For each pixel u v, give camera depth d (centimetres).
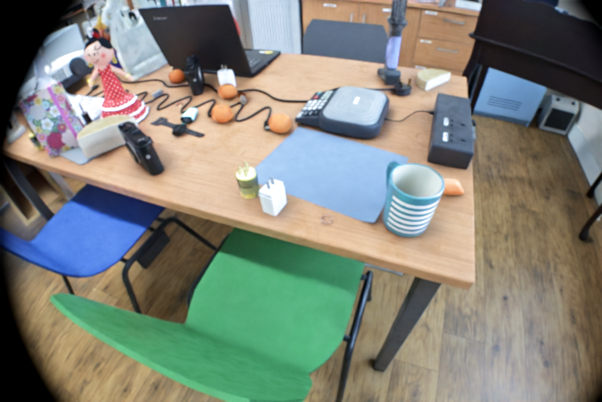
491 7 107.5
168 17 76.7
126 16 85.4
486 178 168.0
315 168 59.4
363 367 99.6
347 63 98.6
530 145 192.8
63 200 156.4
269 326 66.7
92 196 95.5
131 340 31.7
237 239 82.6
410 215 42.9
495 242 136.2
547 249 132.8
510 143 193.7
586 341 101.4
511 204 153.5
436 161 59.8
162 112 76.6
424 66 201.4
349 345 64.9
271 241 82.4
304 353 62.1
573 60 98.5
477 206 152.4
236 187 55.7
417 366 99.4
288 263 77.8
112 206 92.3
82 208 92.1
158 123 72.3
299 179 57.1
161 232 88.9
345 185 55.9
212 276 75.1
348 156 62.2
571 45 95.8
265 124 69.2
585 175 171.7
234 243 81.8
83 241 83.0
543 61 108.1
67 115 59.9
